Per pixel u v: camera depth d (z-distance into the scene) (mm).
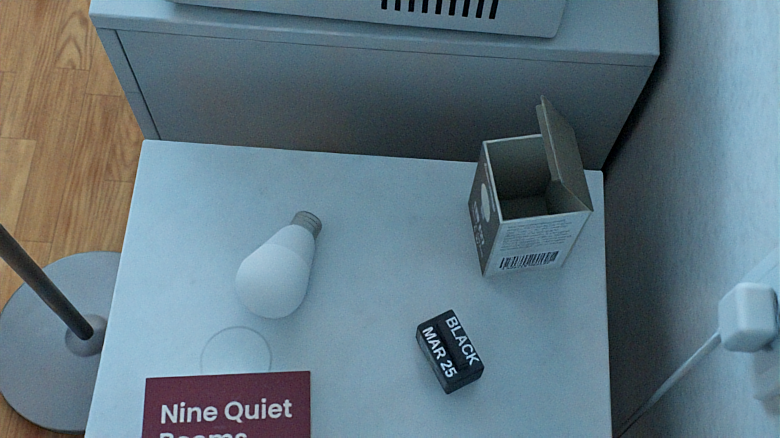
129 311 821
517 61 914
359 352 812
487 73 936
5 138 1484
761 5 701
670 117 903
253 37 905
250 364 806
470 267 846
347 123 1044
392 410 794
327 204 866
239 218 858
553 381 808
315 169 879
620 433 905
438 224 861
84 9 1580
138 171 874
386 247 851
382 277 840
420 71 940
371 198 869
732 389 703
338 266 843
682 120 865
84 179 1461
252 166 879
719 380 730
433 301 832
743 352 686
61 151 1478
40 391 1312
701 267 786
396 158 887
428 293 835
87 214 1438
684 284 826
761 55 693
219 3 883
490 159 789
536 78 939
